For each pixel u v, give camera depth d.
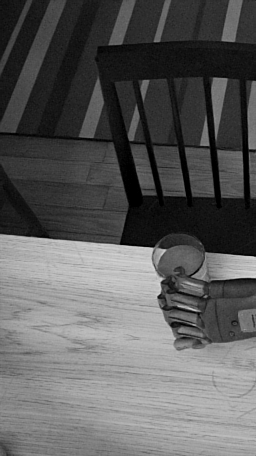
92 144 2.279
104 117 2.332
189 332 0.998
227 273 1.167
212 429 1.027
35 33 2.568
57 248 1.207
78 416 1.045
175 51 1.286
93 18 2.598
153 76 1.336
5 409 1.055
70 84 2.421
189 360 1.087
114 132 1.432
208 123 1.415
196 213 1.582
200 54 1.292
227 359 1.085
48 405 1.056
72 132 2.303
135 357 1.093
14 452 1.019
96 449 1.017
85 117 2.336
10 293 1.163
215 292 0.953
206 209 1.586
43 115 2.349
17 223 2.125
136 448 1.016
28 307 1.148
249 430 1.024
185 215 1.580
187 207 1.591
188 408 1.045
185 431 1.027
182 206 1.593
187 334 1.001
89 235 2.091
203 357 1.089
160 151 2.252
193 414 1.040
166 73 1.331
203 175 2.193
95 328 1.123
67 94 2.396
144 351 1.098
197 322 0.971
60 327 1.126
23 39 2.554
